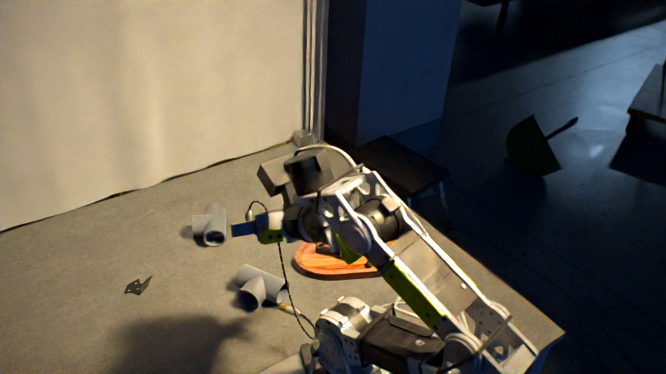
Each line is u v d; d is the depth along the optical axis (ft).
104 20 3.724
